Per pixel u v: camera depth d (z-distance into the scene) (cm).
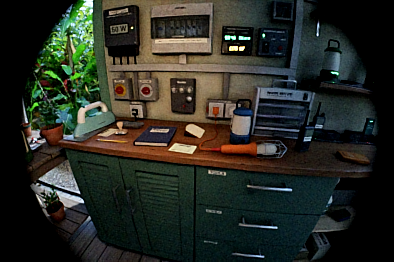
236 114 66.5
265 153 58.4
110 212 85.3
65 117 254.0
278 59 81.3
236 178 62.4
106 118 88.4
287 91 72.6
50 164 78.6
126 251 103.7
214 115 92.8
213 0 75.6
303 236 69.1
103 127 86.2
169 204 74.4
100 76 102.0
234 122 68.8
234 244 77.8
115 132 79.2
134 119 105.1
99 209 86.4
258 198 64.3
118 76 99.0
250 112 65.8
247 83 88.5
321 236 88.9
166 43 79.6
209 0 75.9
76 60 402.4
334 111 85.4
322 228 70.8
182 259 91.2
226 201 67.5
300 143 65.1
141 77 97.0
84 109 75.7
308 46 76.1
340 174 53.1
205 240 80.0
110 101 107.7
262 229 70.8
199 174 64.5
